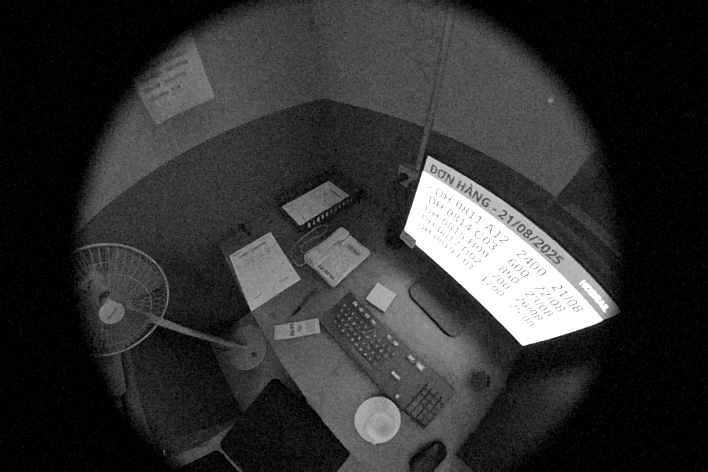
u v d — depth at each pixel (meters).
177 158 0.478
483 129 0.349
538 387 0.290
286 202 0.883
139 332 0.429
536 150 0.283
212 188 0.636
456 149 0.435
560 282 0.236
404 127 0.513
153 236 0.557
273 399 0.653
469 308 0.556
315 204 0.859
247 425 0.585
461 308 0.558
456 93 0.341
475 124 0.356
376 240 0.739
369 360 0.482
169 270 0.685
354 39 0.406
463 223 0.373
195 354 0.947
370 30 0.356
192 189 0.580
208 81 0.392
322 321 0.555
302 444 0.560
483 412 0.388
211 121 0.483
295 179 0.892
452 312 0.553
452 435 0.366
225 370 1.088
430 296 0.588
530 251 0.269
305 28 0.436
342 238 0.684
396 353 0.490
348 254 0.666
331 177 0.953
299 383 0.467
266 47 0.422
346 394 0.450
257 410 0.623
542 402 0.247
